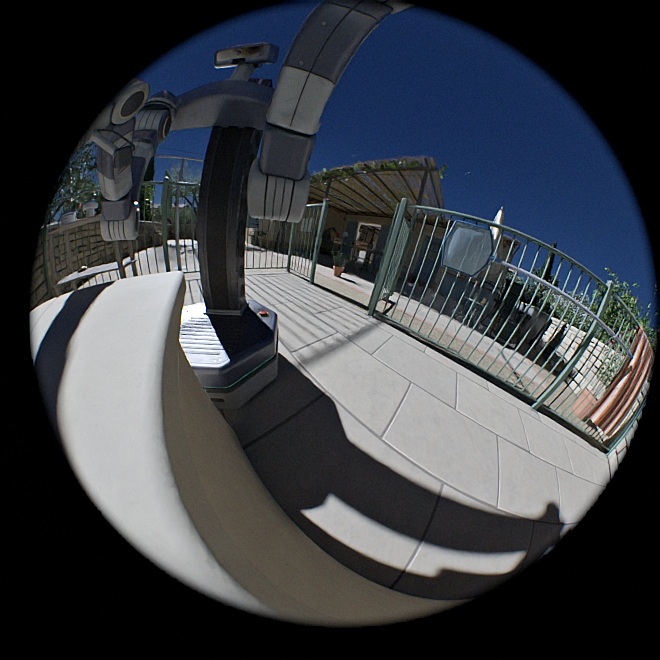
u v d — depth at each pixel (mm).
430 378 792
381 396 625
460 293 4155
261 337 457
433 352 1080
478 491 215
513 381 854
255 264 2440
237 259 448
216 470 84
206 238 363
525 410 543
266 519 86
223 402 348
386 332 1223
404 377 770
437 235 4665
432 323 1721
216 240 382
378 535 150
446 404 618
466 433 457
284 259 3528
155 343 53
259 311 600
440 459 361
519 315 2636
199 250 370
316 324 1082
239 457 206
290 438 381
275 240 5571
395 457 376
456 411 576
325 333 1004
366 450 393
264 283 1622
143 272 1047
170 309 87
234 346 383
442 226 4425
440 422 517
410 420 522
